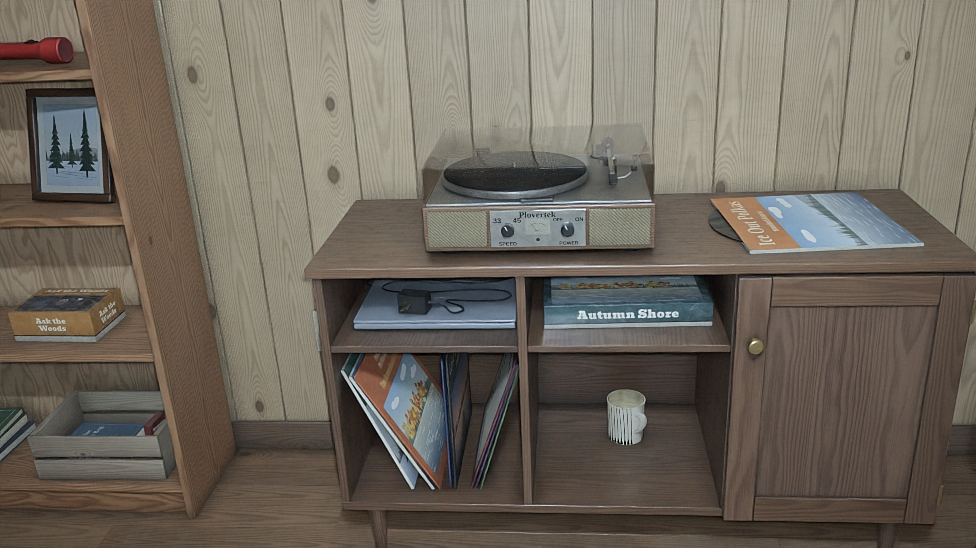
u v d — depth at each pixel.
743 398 1.653
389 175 2.030
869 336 1.589
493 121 1.959
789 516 1.746
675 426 2.062
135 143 1.818
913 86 1.852
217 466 2.215
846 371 1.620
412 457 1.857
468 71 1.924
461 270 1.611
